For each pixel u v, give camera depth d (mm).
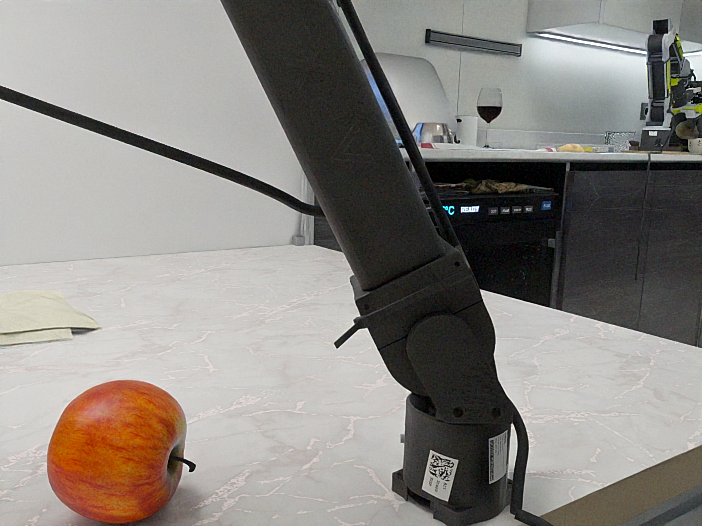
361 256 338
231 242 1247
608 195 2088
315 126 323
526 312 836
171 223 1174
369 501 385
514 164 2129
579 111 3002
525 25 2701
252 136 1236
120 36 1074
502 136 2709
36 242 1053
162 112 1133
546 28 2625
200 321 751
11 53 992
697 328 2585
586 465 438
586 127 3053
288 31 315
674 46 2362
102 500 329
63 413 344
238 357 631
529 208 1926
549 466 434
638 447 467
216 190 1213
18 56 997
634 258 2238
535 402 542
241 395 538
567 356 665
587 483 414
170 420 346
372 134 327
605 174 2060
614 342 718
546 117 2875
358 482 406
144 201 1140
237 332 712
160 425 340
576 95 2970
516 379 594
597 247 2100
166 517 364
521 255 2017
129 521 345
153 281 951
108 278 962
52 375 571
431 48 2428
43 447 441
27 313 692
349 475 414
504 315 818
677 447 469
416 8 2357
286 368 604
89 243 1100
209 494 388
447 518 362
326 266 1105
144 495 335
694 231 2446
